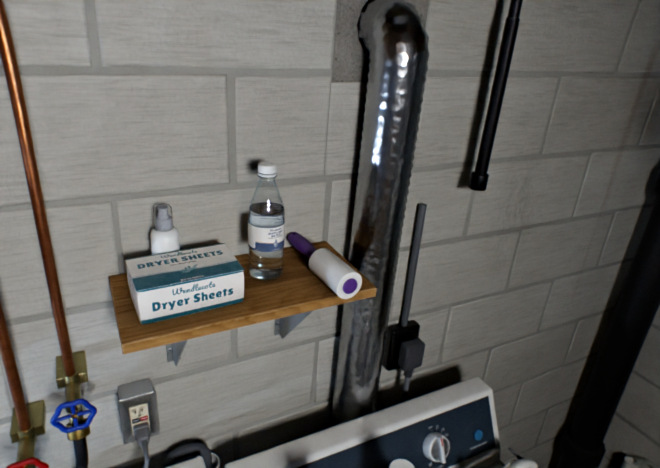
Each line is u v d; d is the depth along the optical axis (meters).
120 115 0.759
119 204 0.814
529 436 1.866
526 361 1.625
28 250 0.777
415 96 0.861
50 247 0.719
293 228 0.991
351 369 1.105
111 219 0.818
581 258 1.526
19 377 0.785
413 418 1.132
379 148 0.892
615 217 1.519
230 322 0.755
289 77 0.860
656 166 1.507
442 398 1.195
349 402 1.140
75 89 0.717
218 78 0.804
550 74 1.146
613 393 1.694
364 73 0.926
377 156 0.900
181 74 0.778
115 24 0.707
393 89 0.844
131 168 0.799
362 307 1.032
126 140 0.778
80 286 0.840
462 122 1.081
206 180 0.865
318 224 1.015
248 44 0.805
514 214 1.291
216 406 1.090
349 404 1.146
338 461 1.040
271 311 0.783
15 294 0.796
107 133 0.761
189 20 0.750
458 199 1.175
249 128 0.863
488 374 1.550
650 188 1.543
